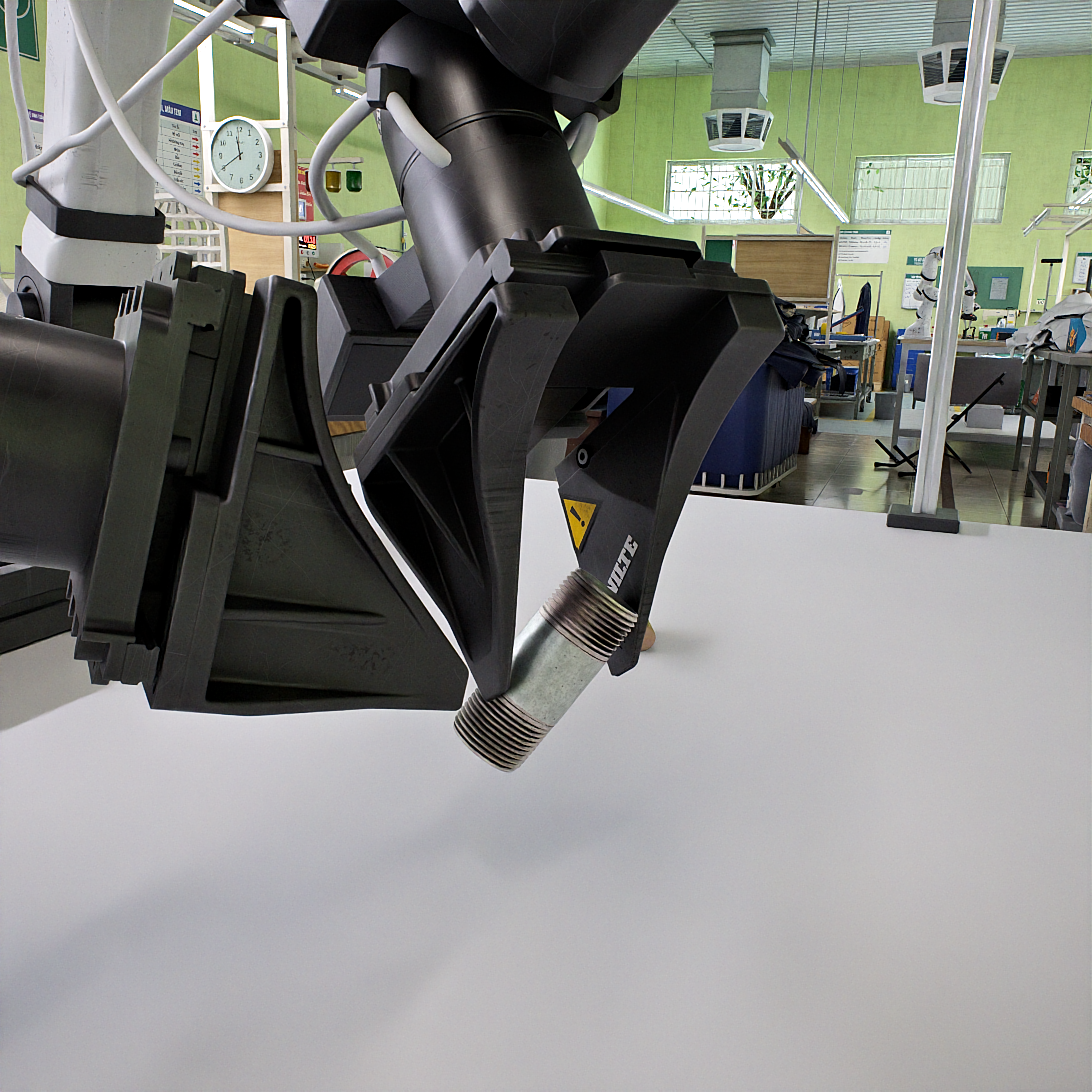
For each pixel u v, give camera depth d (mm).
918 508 890
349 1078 233
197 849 328
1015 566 755
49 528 218
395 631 262
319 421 227
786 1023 256
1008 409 10103
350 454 2257
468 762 397
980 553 794
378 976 269
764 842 344
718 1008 261
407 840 338
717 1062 242
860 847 343
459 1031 249
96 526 221
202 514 216
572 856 331
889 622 602
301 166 8810
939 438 872
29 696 448
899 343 7326
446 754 404
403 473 290
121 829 339
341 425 2210
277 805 358
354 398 369
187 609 218
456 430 288
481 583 287
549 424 321
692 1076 237
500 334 235
